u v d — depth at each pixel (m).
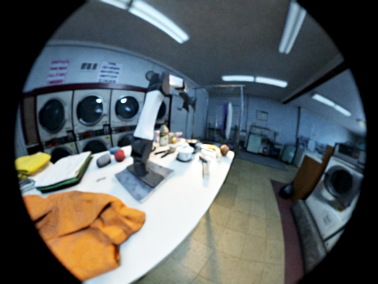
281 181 1.012
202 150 0.645
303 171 0.420
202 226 0.577
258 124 2.917
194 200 0.205
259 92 2.259
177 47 0.936
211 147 0.649
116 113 1.099
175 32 0.482
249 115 3.184
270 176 1.314
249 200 0.851
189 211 0.165
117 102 1.012
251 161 2.234
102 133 0.955
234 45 0.650
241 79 1.819
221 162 0.459
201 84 3.088
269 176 1.324
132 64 0.938
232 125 3.858
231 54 0.945
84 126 0.585
